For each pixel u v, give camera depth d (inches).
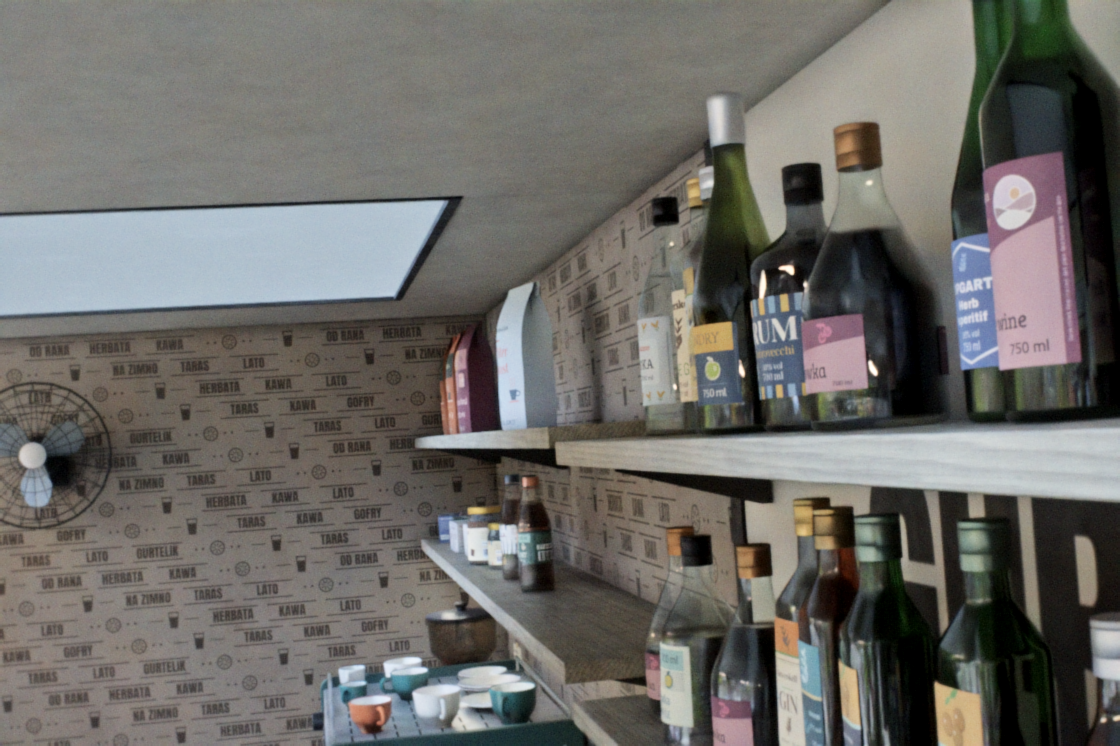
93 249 88.60
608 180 75.19
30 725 139.67
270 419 146.84
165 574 143.50
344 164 65.95
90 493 142.56
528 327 92.89
